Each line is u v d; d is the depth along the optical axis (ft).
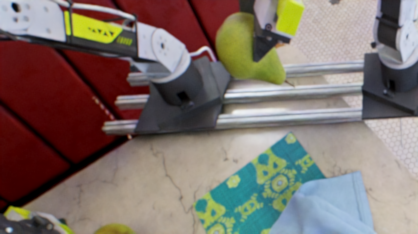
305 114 2.635
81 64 3.264
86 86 3.382
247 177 2.434
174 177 2.460
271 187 2.389
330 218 2.014
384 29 2.263
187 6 3.634
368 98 2.653
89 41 1.815
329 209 2.112
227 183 2.415
